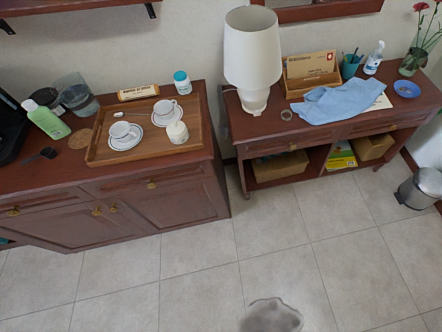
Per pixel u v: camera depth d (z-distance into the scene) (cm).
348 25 108.4
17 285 135.9
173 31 93.0
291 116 104.9
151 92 103.4
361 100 109.2
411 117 117.7
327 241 148.9
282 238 150.1
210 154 88.4
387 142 154.3
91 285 135.7
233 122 104.9
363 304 130.0
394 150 152.9
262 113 107.9
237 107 110.1
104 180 83.6
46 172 84.2
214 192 115.5
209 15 91.2
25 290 134.4
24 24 80.1
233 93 115.6
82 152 89.1
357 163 161.8
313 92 112.0
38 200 87.9
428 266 140.6
